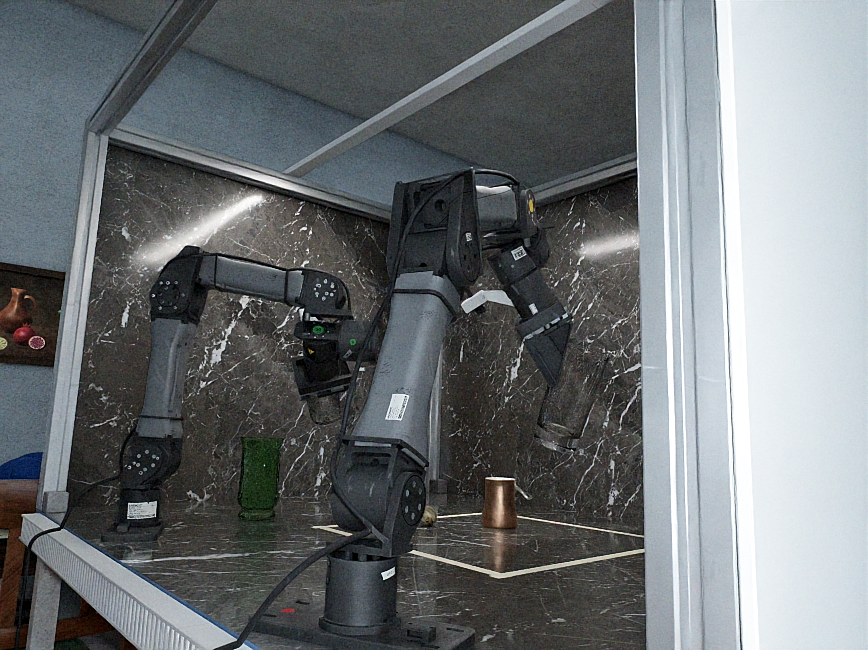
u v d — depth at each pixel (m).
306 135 3.031
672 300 0.276
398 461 0.560
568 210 1.620
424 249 0.674
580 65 2.718
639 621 0.613
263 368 1.581
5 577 1.270
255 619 0.471
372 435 0.579
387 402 0.596
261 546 0.931
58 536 0.974
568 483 1.513
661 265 0.280
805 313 0.292
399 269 0.675
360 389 1.761
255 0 2.369
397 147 3.384
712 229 0.264
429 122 3.264
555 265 1.629
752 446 0.244
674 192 0.287
